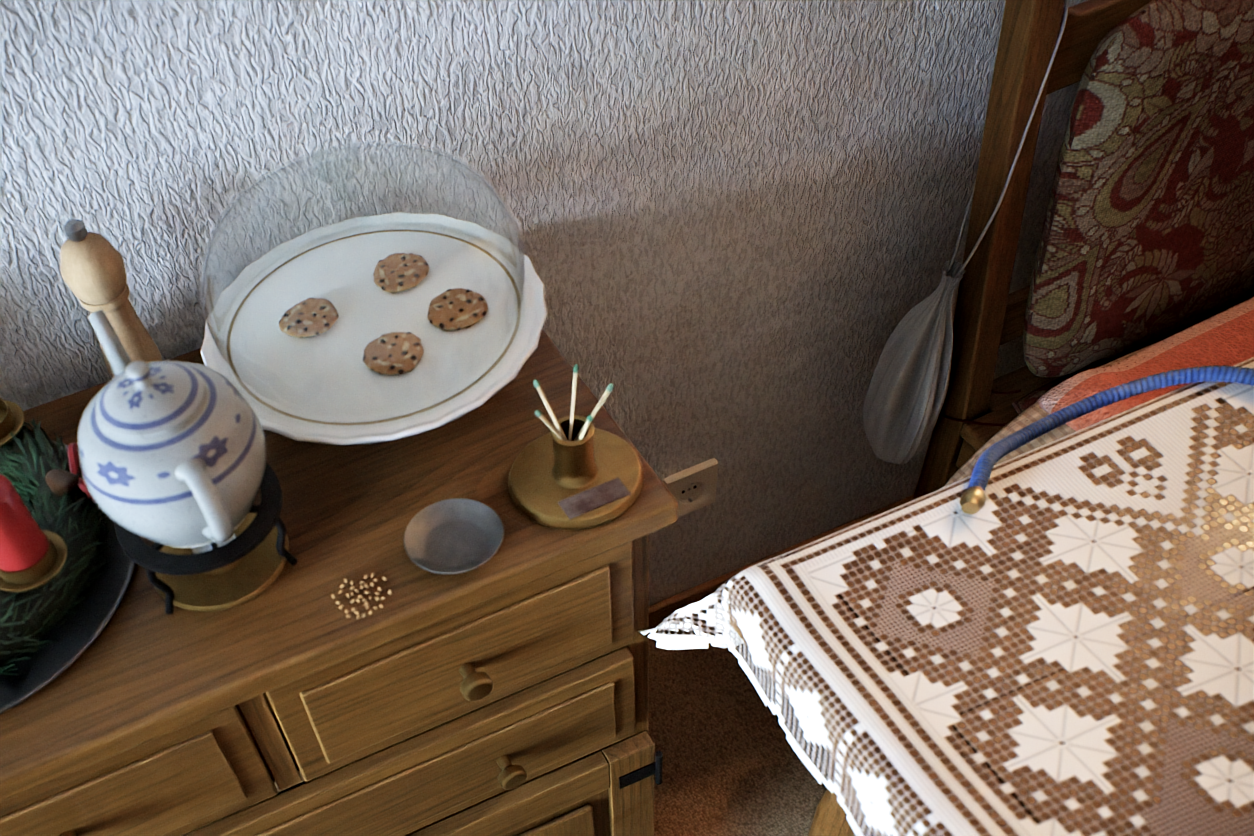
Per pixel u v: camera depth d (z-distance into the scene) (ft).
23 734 3.119
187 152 3.570
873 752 3.017
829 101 4.362
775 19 4.038
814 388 5.471
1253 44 4.056
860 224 4.853
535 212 4.192
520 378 3.690
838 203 4.726
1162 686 3.030
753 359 5.171
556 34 3.764
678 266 4.627
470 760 3.878
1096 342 4.721
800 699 3.203
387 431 3.227
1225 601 3.152
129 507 2.897
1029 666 3.108
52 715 3.144
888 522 3.444
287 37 3.452
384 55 3.596
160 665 3.198
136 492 2.862
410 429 3.203
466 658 3.466
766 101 4.252
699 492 5.659
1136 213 4.346
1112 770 2.913
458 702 3.612
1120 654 3.097
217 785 3.436
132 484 2.850
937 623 3.216
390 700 3.468
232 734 3.320
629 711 4.083
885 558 3.357
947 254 5.182
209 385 2.936
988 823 2.855
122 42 3.297
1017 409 4.930
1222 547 3.251
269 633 3.216
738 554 6.192
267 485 3.211
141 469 2.829
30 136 3.375
